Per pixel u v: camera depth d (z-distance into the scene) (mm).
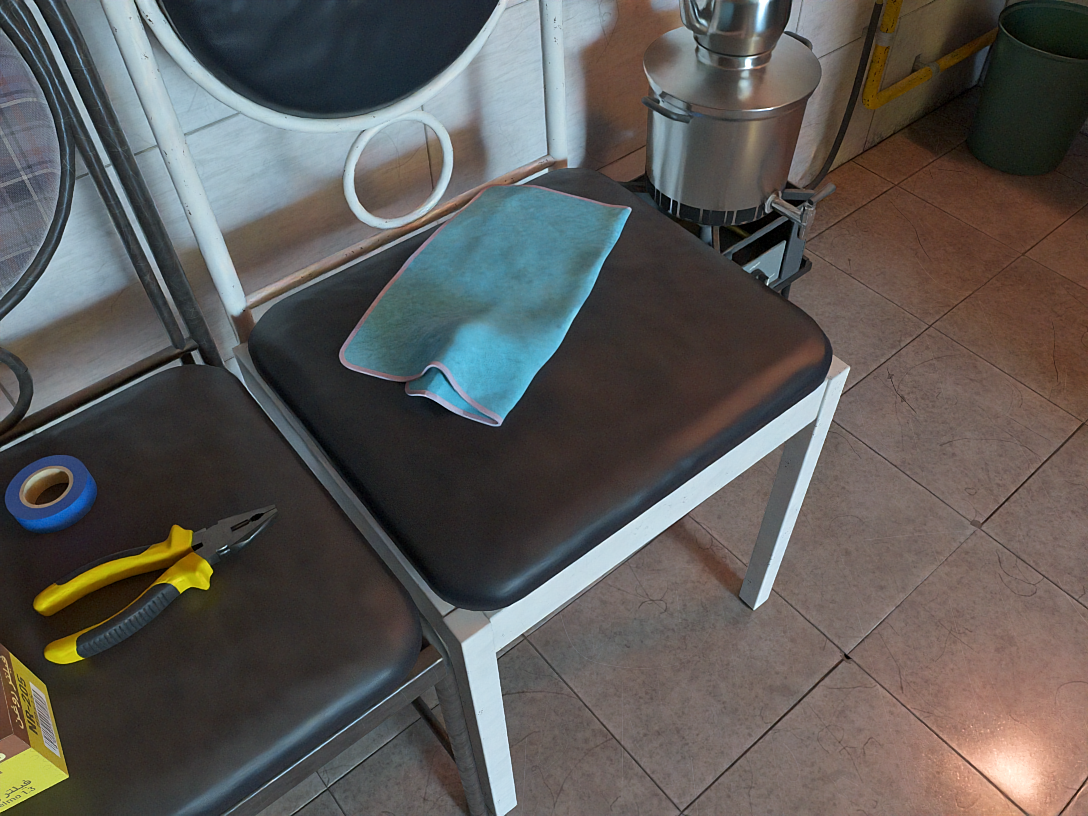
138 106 816
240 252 986
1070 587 1169
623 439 712
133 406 756
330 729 600
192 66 683
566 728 1059
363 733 641
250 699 585
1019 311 1518
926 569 1192
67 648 589
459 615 662
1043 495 1267
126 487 699
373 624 622
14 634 617
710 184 1090
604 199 921
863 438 1341
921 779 1012
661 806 999
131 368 797
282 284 857
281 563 652
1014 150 1738
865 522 1242
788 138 1066
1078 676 1089
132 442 729
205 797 555
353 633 616
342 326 803
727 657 1115
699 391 745
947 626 1137
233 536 644
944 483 1284
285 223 1002
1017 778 1010
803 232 1107
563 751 1041
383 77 780
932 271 1588
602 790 1011
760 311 807
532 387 750
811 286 1566
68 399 774
